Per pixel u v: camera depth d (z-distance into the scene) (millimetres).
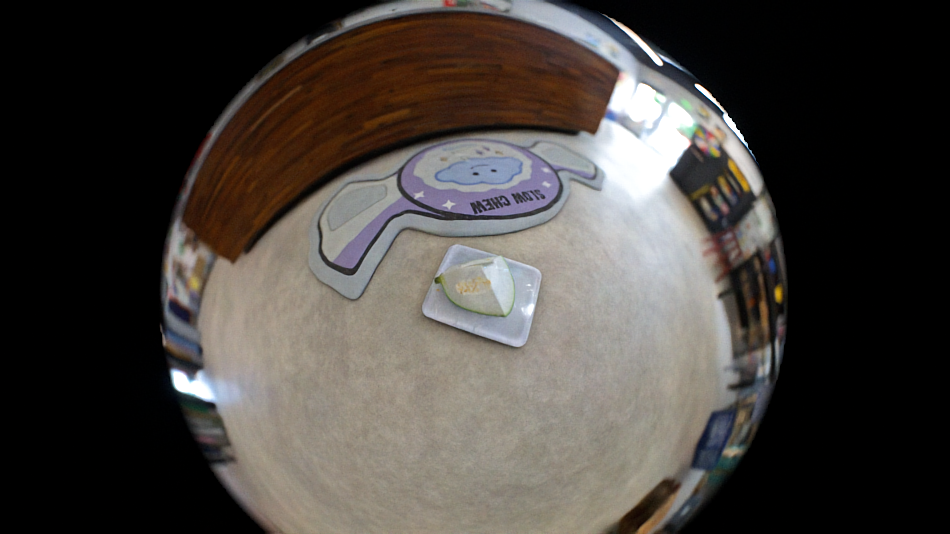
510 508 230
